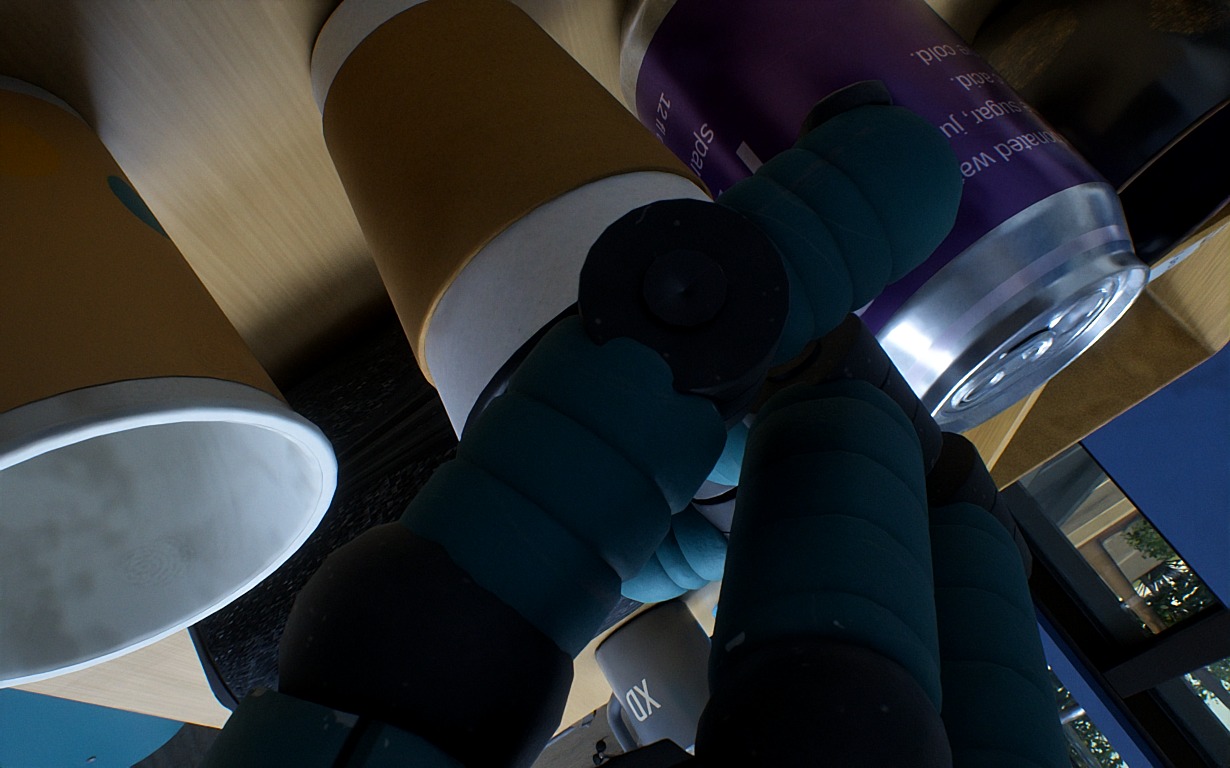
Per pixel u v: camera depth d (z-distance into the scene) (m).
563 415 0.068
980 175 0.199
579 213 0.169
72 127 0.186
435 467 0.258
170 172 0.221
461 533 0.066
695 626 0.763
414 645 0.062
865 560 0.067
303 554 0.258
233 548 0.194
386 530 0.068
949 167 0.076
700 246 0.072
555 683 0.066
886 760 0.055
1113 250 0.201
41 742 1.095
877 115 0.077
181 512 0.198
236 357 0.164
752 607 0.065
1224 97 0.271
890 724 0.056
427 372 0.193
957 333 0.199
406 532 0.067
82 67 0.192
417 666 0.062
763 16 0.221
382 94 0.192
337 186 0.251
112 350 0.146
